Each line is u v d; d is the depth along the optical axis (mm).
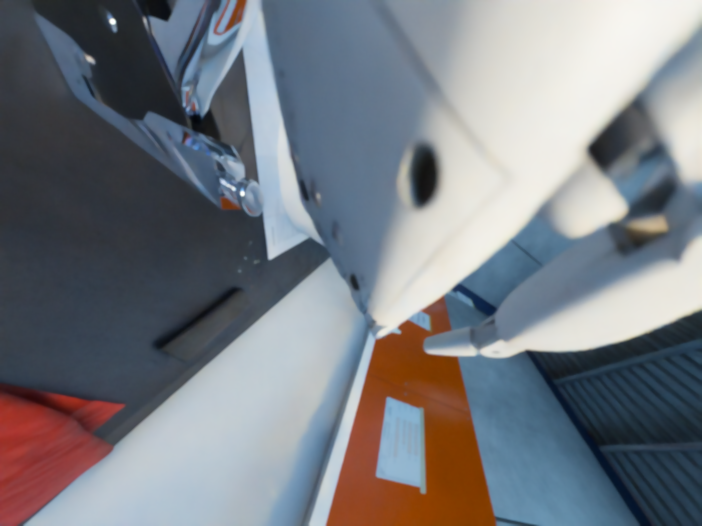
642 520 1804
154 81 94
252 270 313
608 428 2370
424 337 1173
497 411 1804
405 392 800
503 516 1128
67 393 154
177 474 225
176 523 204
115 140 120
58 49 89
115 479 202
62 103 98
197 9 79
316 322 492
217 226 216
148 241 160
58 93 96
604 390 2538
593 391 2634
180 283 204
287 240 375
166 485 216
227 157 121
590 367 2766
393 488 541
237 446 267
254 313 382
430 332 1254
